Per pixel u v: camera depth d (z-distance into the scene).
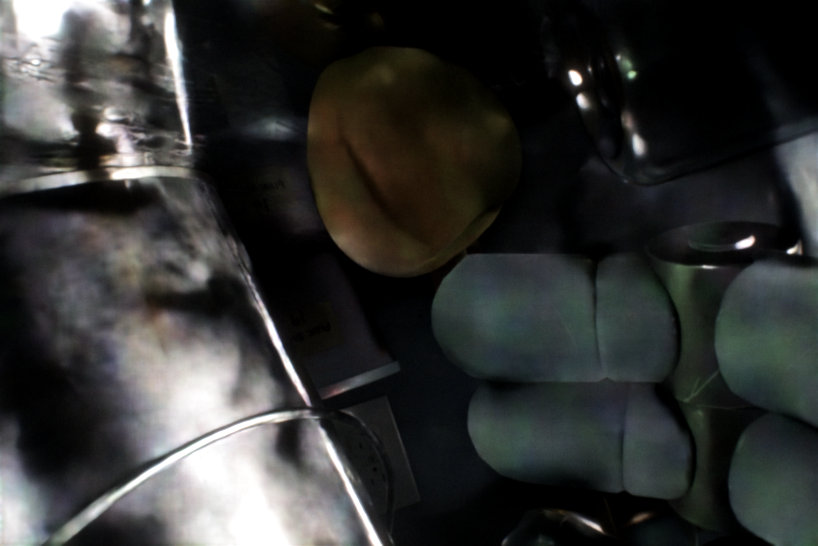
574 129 0.470
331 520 0.336
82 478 0.288
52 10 0.199
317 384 0.748
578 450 0.103
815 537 0.089
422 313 1.008
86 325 0.304
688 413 0.100
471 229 0.308
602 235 0.467
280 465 0.328
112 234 0.321
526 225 0.495
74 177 0.320
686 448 0.100
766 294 0.081
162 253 0.331
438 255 0.304
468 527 0.995
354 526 0.347
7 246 0.303
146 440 0.299
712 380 0.088
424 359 1.006
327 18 0.257
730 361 0.084
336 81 0.280
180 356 0.318
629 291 0.089
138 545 0.287
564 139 0.475
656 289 0.089
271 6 0.236
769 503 0.093
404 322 1.009
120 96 0.264
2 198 0.308
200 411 0.314
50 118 0.263
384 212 0.270
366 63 0.281
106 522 0.286
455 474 0.998
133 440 0.297
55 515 0.283
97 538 0.284
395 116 0.270
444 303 0.097
